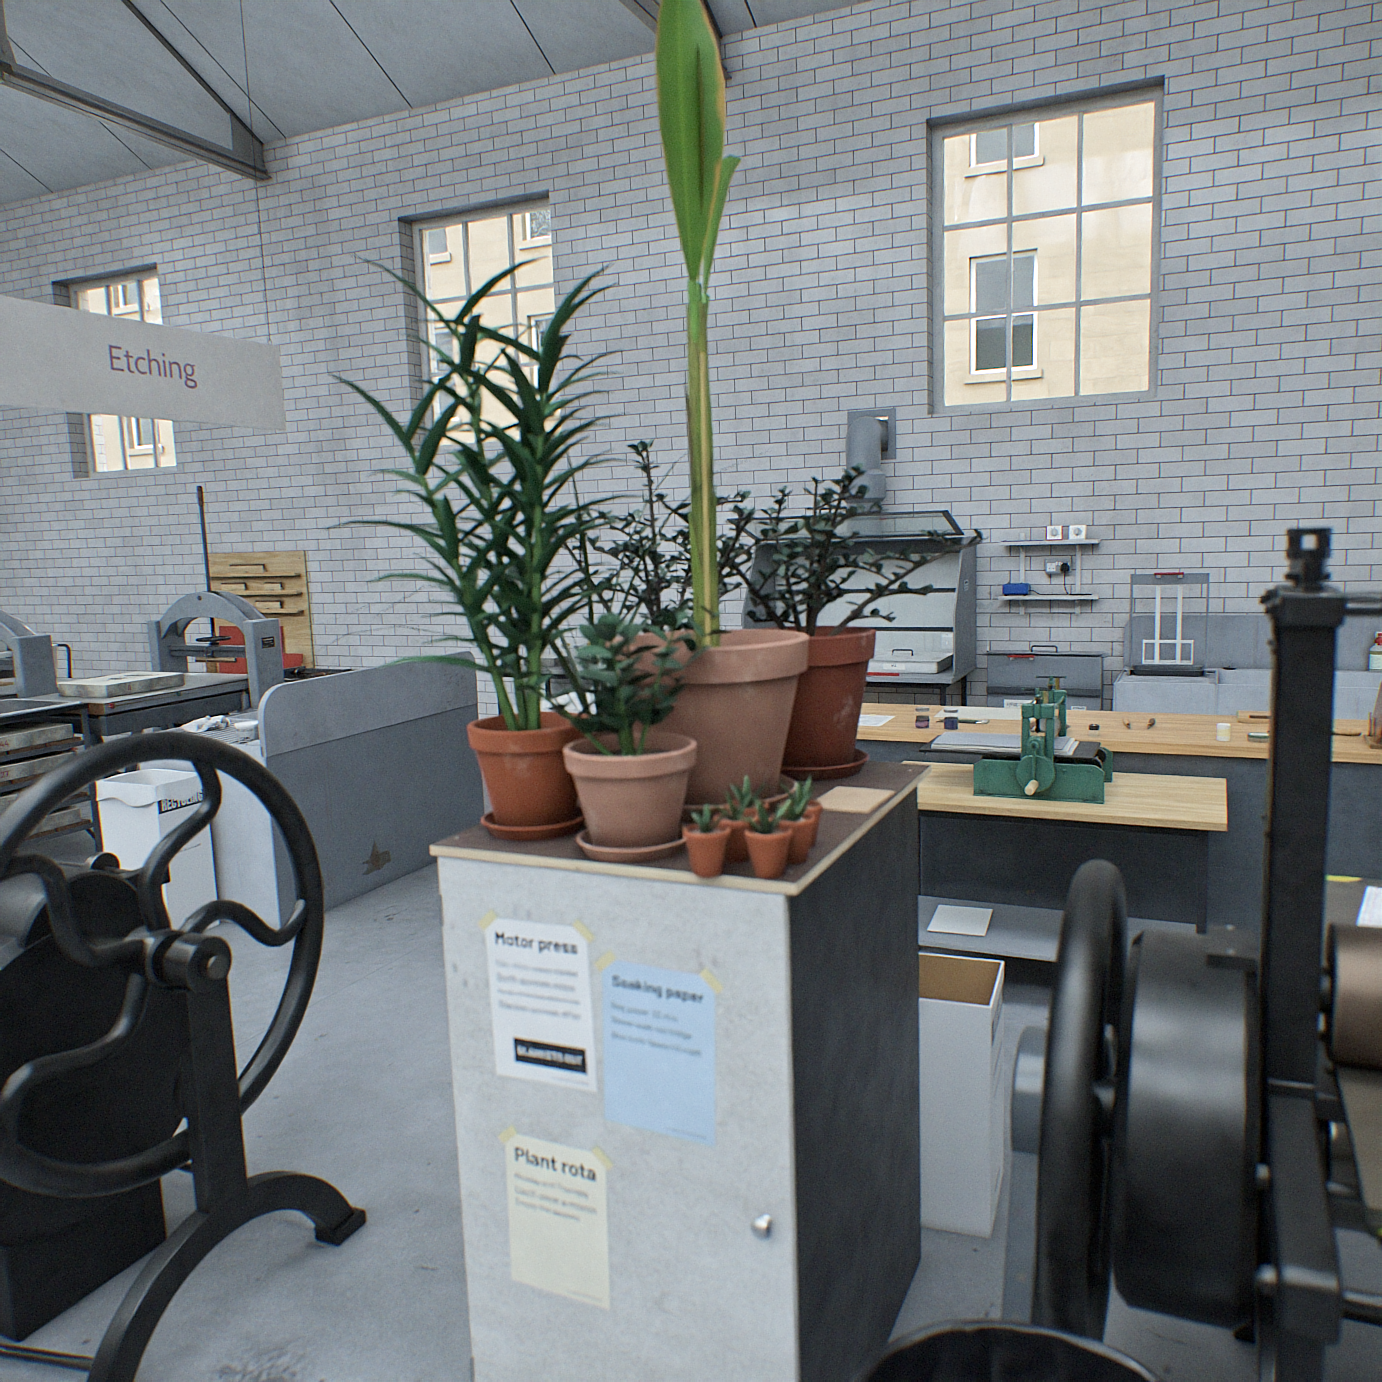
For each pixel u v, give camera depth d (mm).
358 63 7721
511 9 7099
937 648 6932
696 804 2124
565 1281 2041
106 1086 2635
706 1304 1919
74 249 9624
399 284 8291
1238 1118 1574
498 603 2089
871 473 6723
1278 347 6010
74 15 7744
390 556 8684
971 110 6482
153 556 9756
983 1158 2726
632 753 1926
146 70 8113
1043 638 6733
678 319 7415
